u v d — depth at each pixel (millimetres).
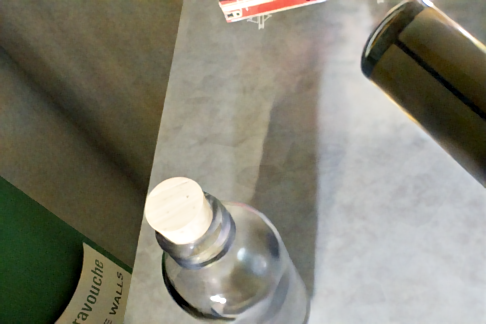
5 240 398
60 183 738
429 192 203
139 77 669
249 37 274
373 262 196
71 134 771
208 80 268
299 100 244
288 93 248
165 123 263
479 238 189
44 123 709
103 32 597
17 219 419
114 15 571
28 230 429
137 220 970
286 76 253
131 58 636
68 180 758
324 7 267
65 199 749
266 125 243
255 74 260
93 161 828
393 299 188
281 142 235
